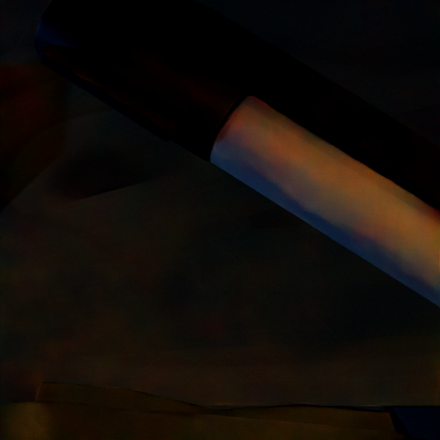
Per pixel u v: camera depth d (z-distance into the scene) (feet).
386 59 0.605
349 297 0.772
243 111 0.649
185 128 0.655
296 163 0.638
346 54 0.619
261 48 0.654
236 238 0.801
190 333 0.934
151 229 0.858
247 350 0.900
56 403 0.266
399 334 0.768
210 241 0.823
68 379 1.145
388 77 0.613
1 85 0.840
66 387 0.279
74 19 0.666
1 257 1.040
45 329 1.094
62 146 0.850
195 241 0.835
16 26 0.778
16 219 0.972
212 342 0.923
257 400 0.947
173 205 0.819
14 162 0.907
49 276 1.011
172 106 0.654
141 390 1.064
